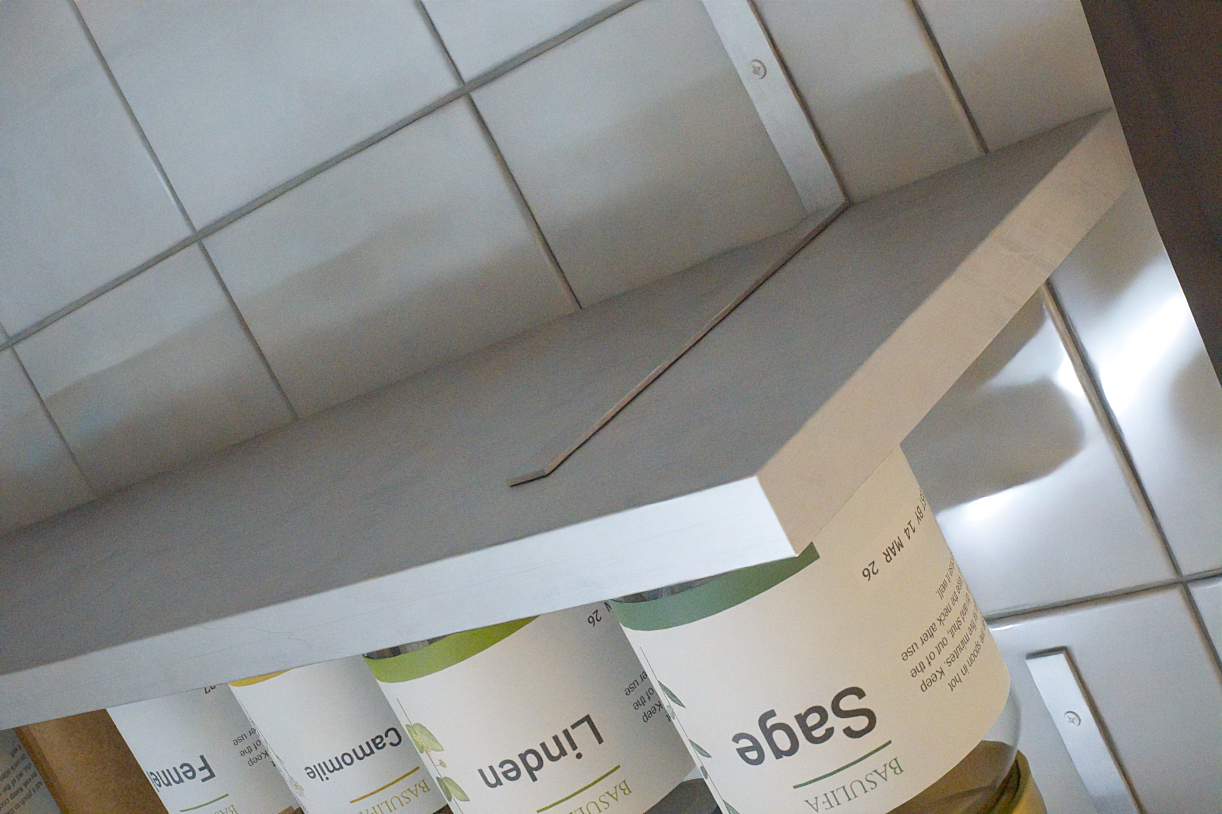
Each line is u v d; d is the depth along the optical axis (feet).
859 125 2.210
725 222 2.389
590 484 1.750
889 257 1.923
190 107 2.882
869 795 1.793
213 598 2.172
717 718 1.816
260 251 2.935
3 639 2.685
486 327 2.720
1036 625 2.388
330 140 2.734
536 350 2.487
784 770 1.804
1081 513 2.272
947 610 1.828
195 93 2.861
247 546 2.339
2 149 3.223
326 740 2.391
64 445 3.529
